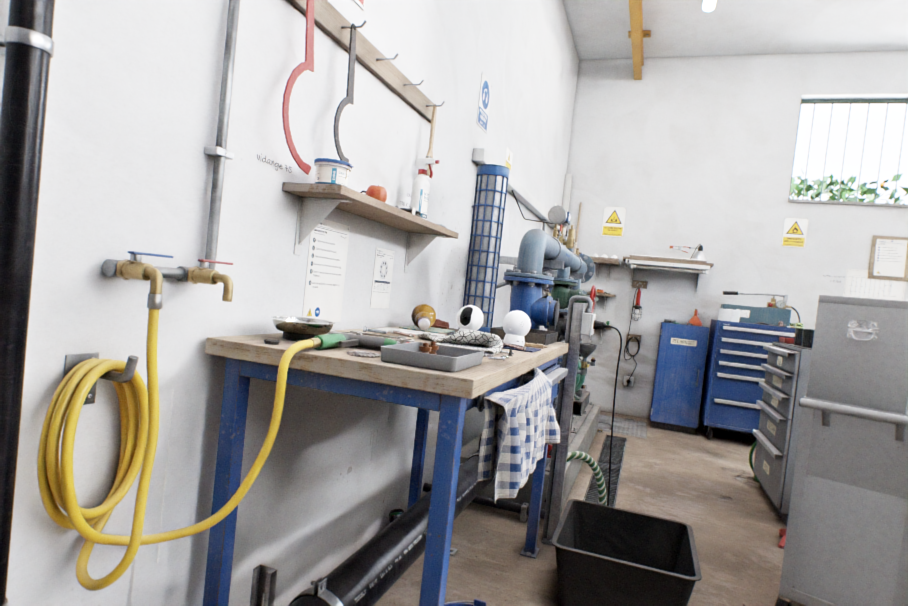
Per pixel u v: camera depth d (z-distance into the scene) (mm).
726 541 2543
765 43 4776
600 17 4639
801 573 1876
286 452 1589
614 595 1753
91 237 971
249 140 1309
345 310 1809
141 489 955
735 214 5048
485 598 1849
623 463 3648
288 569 1666
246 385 1256
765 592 2098
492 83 2987
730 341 4483
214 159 1194
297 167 1491
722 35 4719
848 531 1799
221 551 1243
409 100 2030
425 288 2426
